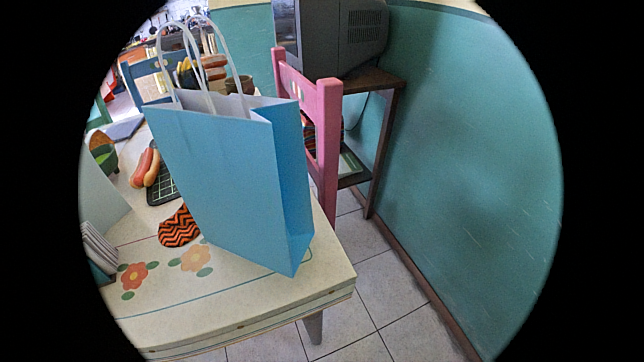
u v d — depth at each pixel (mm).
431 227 828
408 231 985
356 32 611
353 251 1131
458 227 696
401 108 802
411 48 660
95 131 431
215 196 221
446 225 748
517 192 477
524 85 385
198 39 2941
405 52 691
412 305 925
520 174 459
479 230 617
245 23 1845
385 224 1168
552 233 399
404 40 675
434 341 810
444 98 609
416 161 810
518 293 515
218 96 192
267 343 826
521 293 504
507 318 558
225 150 171
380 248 1141
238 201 208
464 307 744
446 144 655
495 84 453
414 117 753
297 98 483
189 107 217
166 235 317
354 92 672
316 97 374
